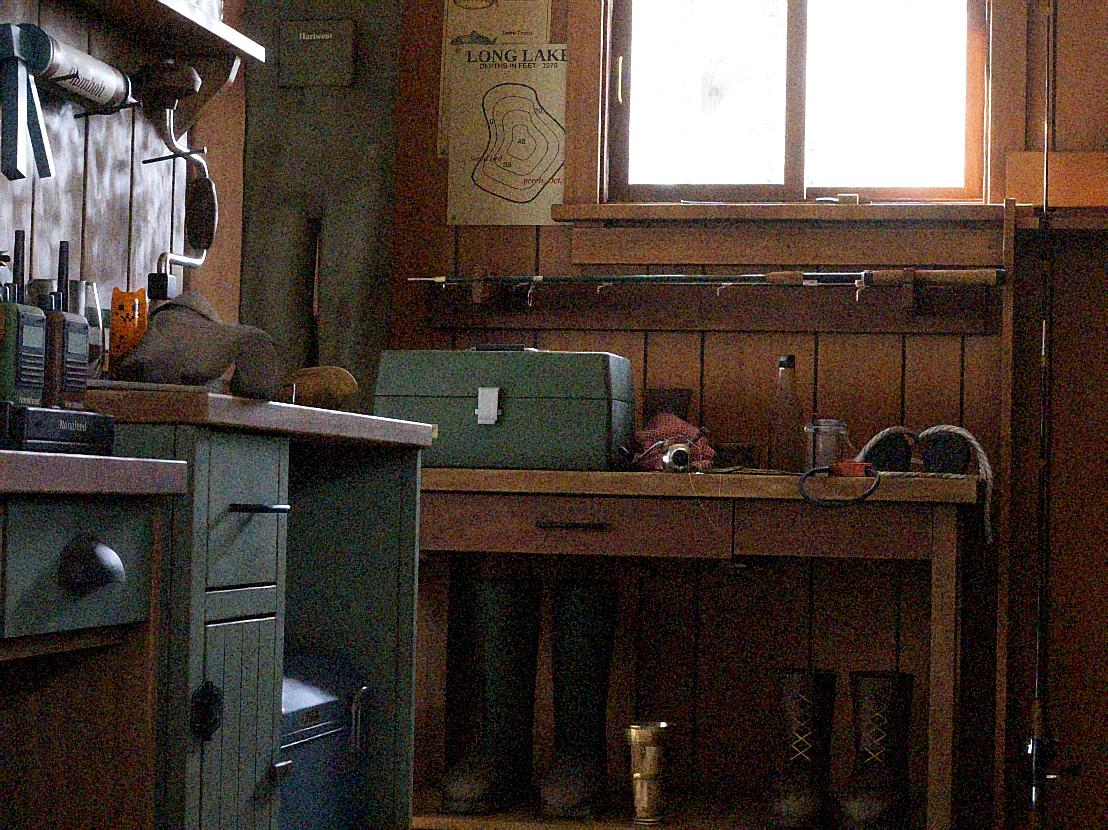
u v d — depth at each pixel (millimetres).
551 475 3787
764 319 4233
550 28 4353
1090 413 4141
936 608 3692
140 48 2754
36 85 2377
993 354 4177
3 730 2032
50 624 1804
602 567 4296
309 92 4214
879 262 4196
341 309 4194
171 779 2056
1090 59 4164
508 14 4366
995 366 4176
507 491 3800
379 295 4200
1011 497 4162
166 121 2705
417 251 4385
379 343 4203
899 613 4191
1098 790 4114
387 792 2811
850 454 4219
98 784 2014
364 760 2790
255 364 2209
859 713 3955
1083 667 4127
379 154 4198
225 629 2150
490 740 4042
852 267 4231
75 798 2017
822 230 4217
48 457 1741
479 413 3836
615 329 4286
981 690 4159
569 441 3811
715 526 3763
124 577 1884
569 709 4039
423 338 4376
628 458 3817
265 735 2269
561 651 4041
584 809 3854
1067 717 4129
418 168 4391
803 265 4236
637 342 4300
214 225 2821
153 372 2134
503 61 4362
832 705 3992
